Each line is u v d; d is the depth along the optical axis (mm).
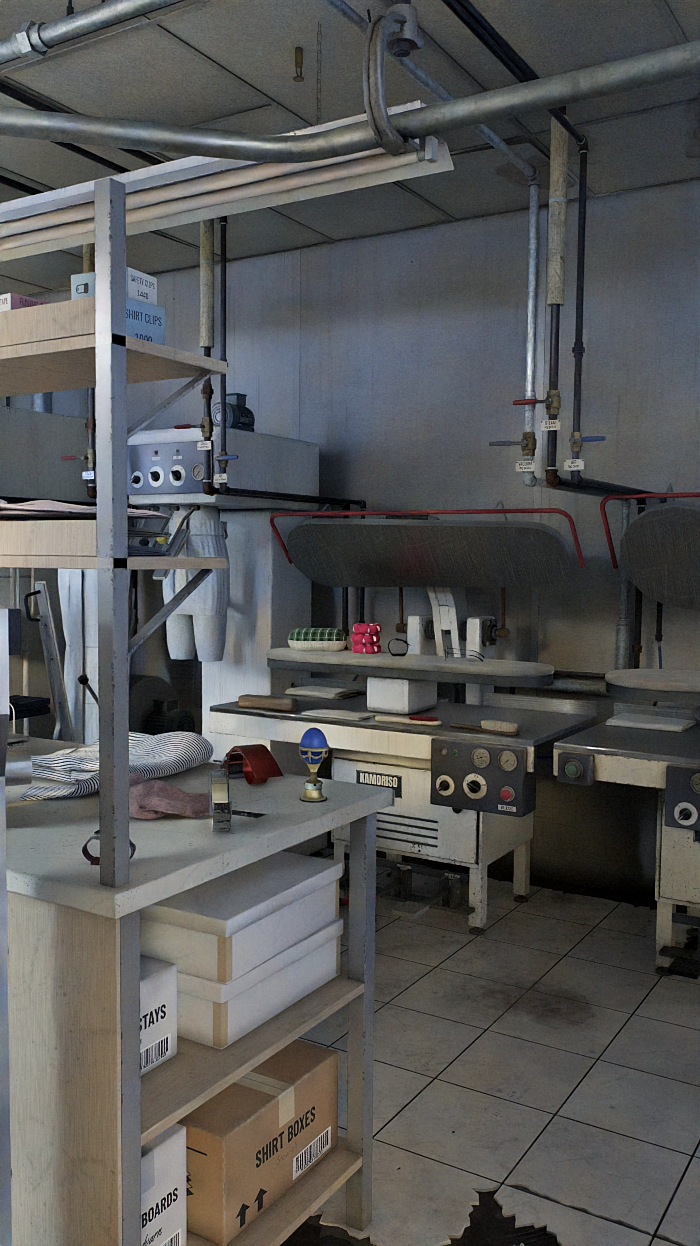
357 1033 2068
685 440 3990
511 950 3595
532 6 2670
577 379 3064
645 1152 2380
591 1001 3189
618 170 3787
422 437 4575
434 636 4134
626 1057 2833
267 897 1866
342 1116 2520
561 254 3062
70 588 4568
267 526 4365
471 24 2342
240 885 1932
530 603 4358
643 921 3896
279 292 4924
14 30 2837
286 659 3870
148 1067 1688
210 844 1658
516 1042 2914
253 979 1830
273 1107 1907
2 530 1511
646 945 3654
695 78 3098
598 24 2763
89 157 3149
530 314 3124
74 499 5027
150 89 3172
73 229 3328
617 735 3301
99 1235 1494
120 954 1451
